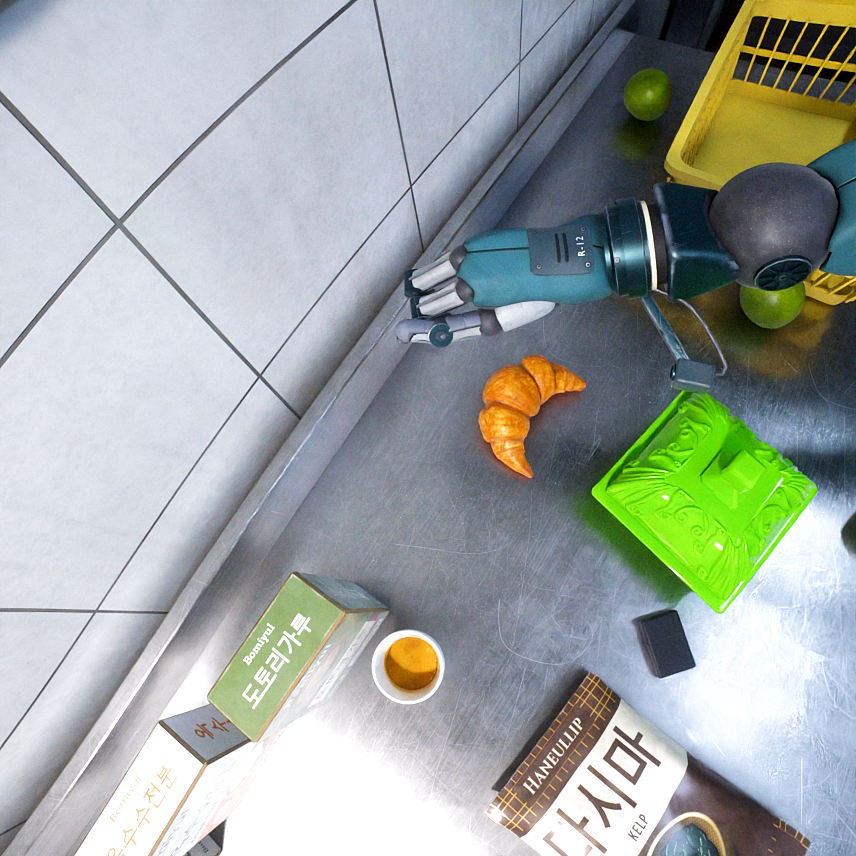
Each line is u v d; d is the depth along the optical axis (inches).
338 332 20.22
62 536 12.31
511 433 19.44
